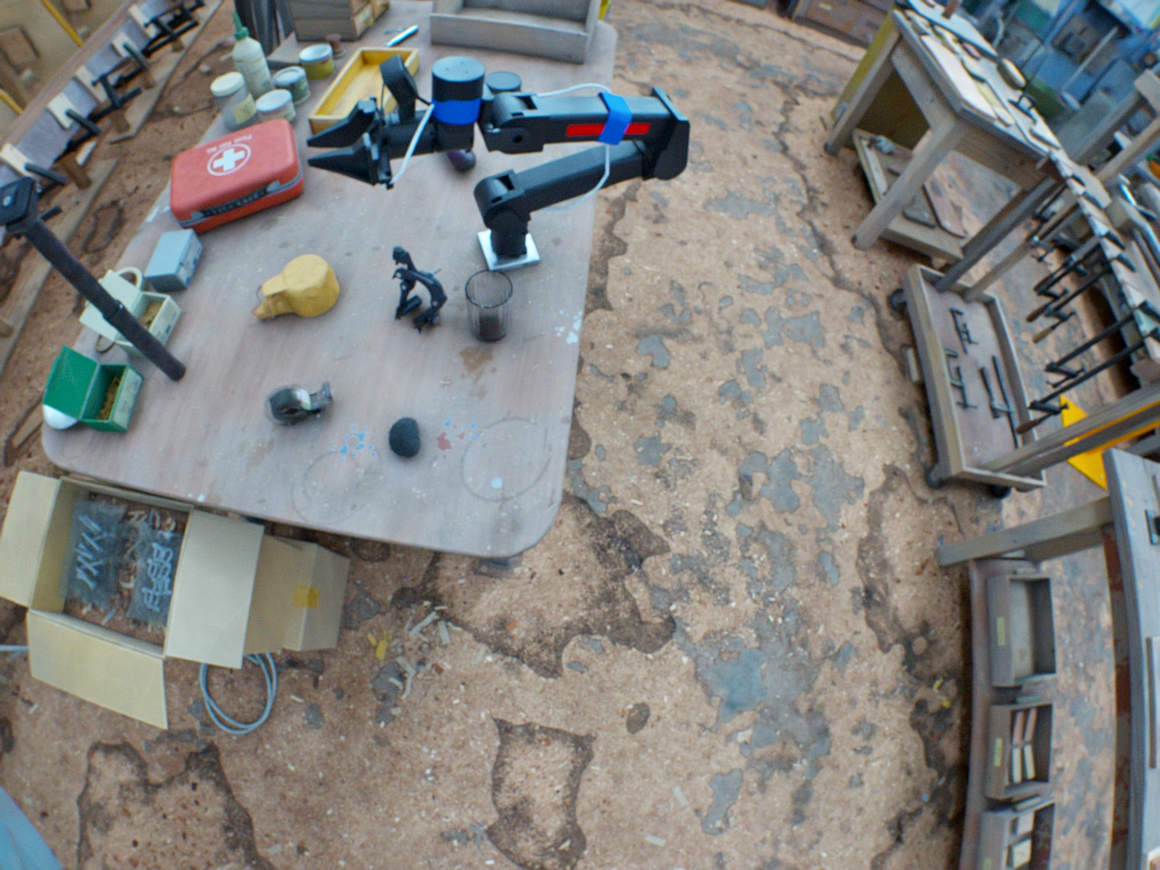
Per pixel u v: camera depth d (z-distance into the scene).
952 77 1.287
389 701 1.194
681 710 1.287
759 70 2.583
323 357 0.705
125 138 1.745
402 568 1.327
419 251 0.795
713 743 1.261
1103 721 1.392
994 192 2.622
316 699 1.162
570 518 1.440
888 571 1.517
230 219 0.761
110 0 1.167
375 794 1.095
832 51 2.954
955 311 1.764
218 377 0.669
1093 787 1.276
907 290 1.807
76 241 1.534
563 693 1.267
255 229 0.774
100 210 1.615
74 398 0.554
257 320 0.711
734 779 1.227
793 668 1.365
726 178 2.088
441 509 0.652
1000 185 2.693
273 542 0.895
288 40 1.016
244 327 0.704
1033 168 1.391
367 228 0.800
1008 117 1.280
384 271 0.772
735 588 1.433
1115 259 0.879
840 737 1.299
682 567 1.436
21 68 2.009
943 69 1.316
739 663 1.353
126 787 0.946
